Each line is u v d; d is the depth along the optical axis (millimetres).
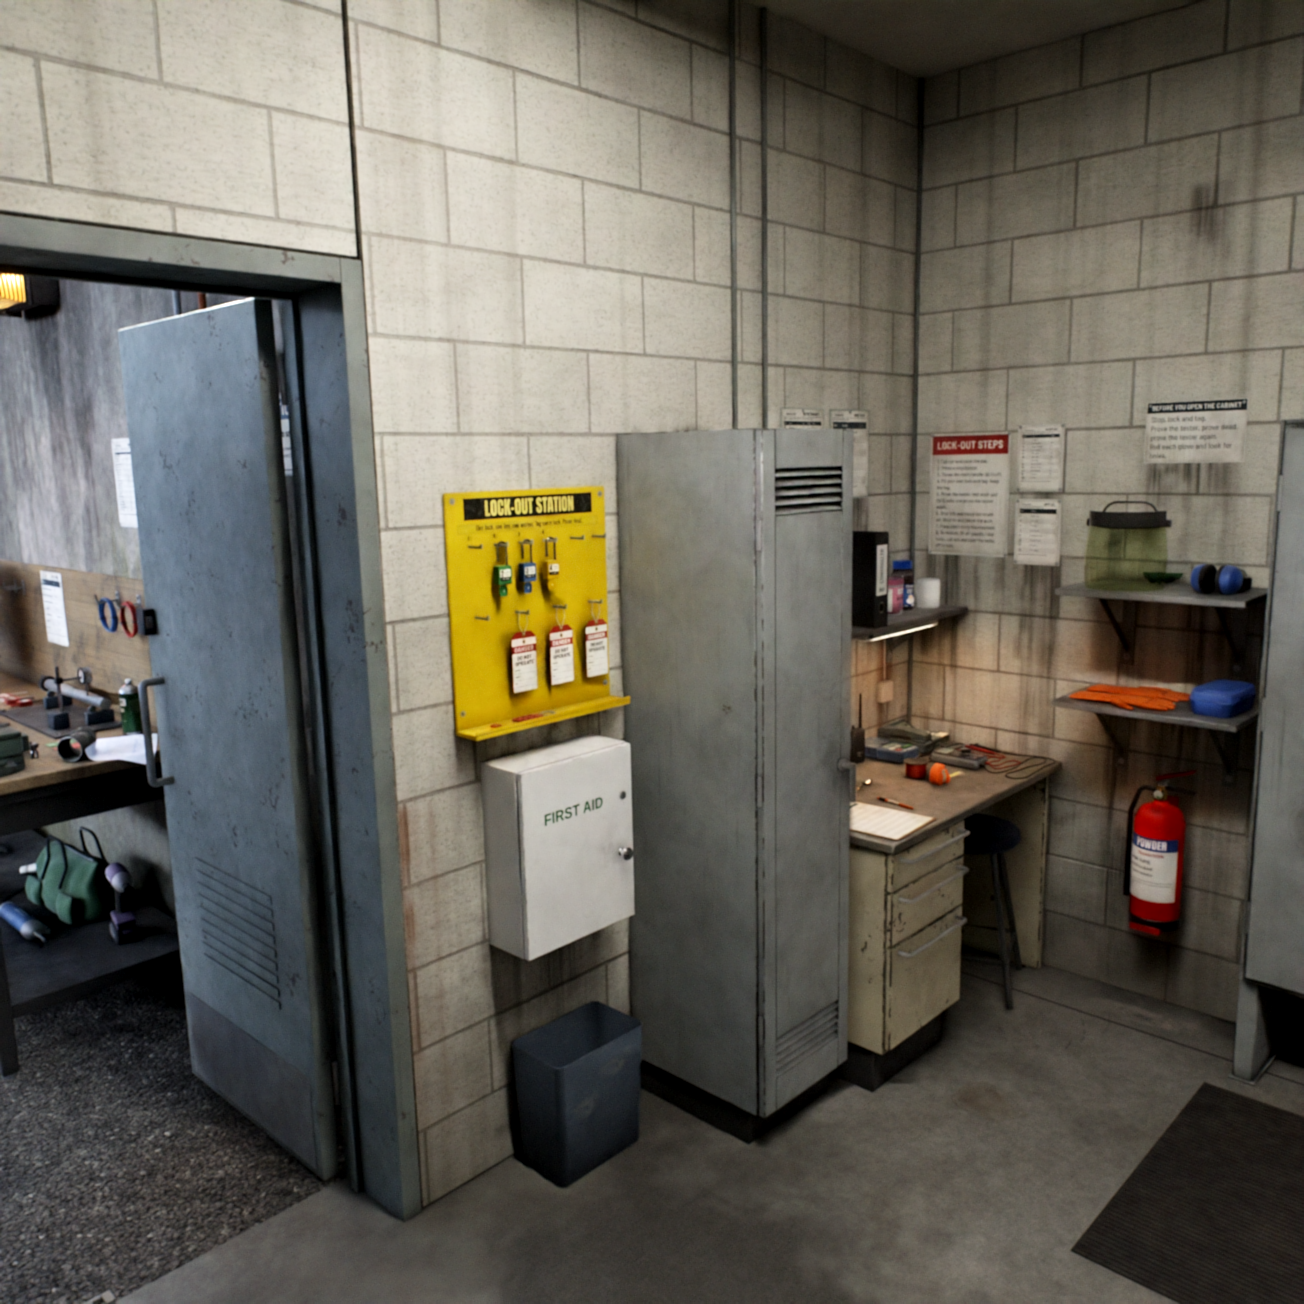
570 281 2682
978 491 3752
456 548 2503
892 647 3910
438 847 2568
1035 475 3607
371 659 2381
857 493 3671
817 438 2670
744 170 3102
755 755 2659
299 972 2674
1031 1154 2808
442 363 2439
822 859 2877
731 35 2983
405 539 2417
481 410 2529
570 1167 2714
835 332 3495
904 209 3709
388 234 2309
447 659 2532
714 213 3030
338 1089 2733
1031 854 3737
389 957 2495
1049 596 3635
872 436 3709
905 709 4053
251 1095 2970
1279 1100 3016
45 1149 2915
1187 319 3231
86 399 3877
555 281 2648
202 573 2737
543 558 2695
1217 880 3392
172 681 2954
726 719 2706
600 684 2881
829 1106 3033
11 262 1941
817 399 3463
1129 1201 2619
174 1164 2841
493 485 2576
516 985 2791
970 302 3683
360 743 2437
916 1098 3061
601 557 2836
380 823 2441
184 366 2649
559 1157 2699
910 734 3795
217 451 2592
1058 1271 2406
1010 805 3765
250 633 2605
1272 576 2873
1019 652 3735
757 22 3077
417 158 2341
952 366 3758
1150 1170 2728
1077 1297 2332
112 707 4010
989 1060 3244
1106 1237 2501
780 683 2664
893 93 3592
